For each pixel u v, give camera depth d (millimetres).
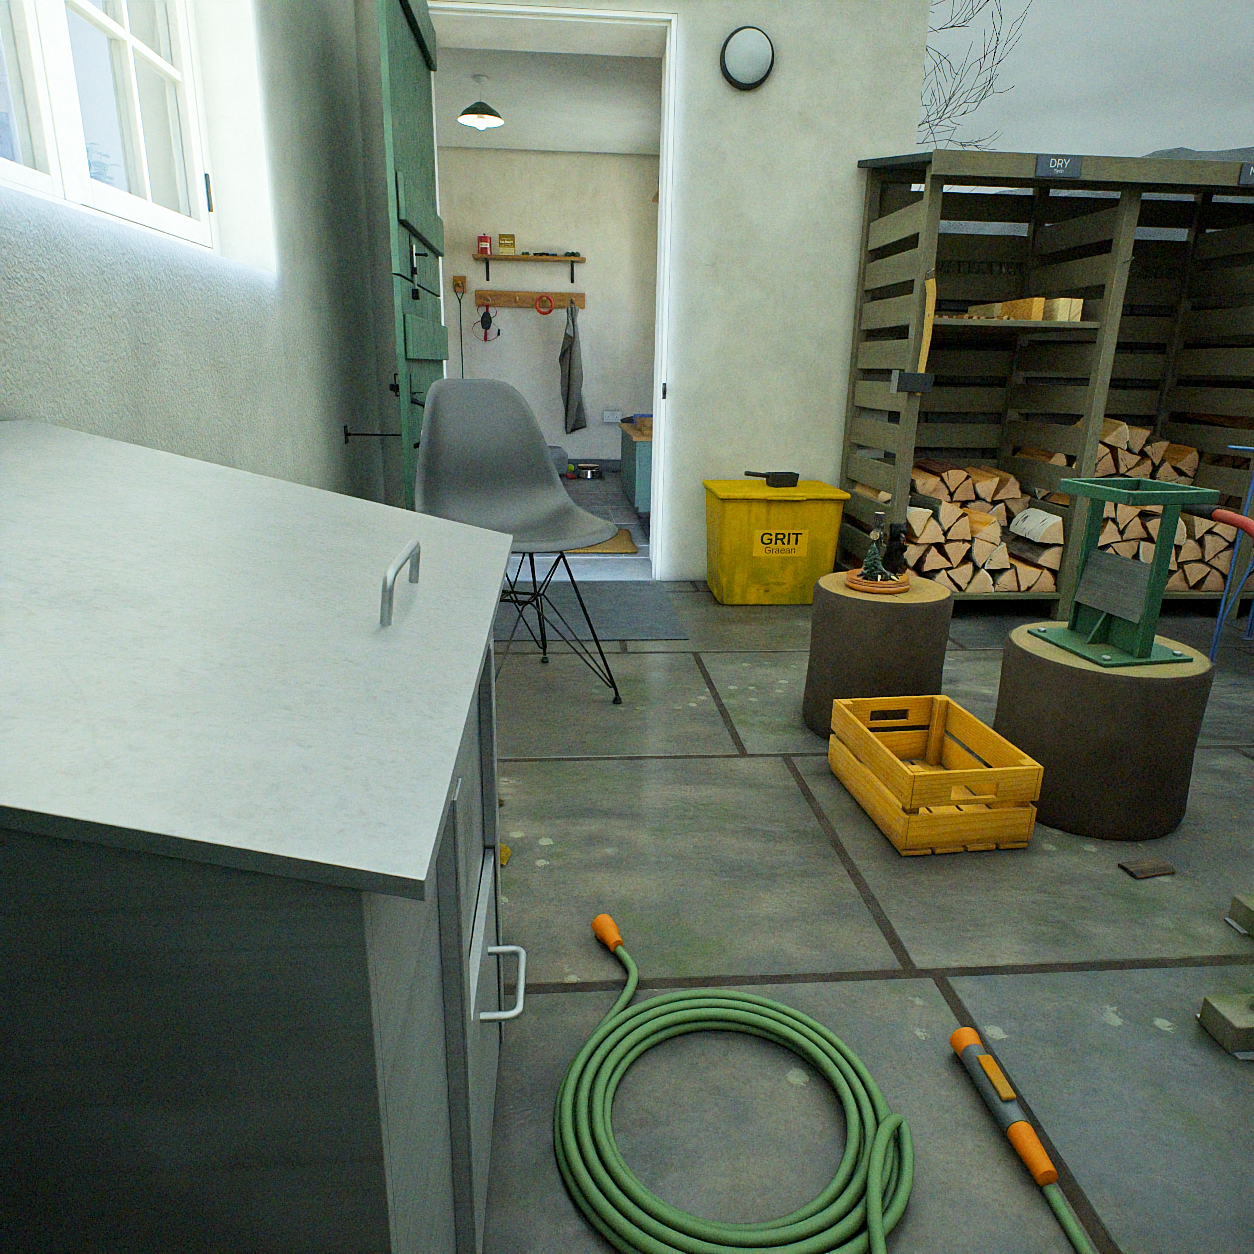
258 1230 447
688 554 3522
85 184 1451
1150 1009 1198
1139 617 1603
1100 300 2834
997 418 3465
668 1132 991
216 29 1903
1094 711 1580
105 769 403
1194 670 1583
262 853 376
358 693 556
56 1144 422
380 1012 432
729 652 2673
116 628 555
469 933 859
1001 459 3454
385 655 631
